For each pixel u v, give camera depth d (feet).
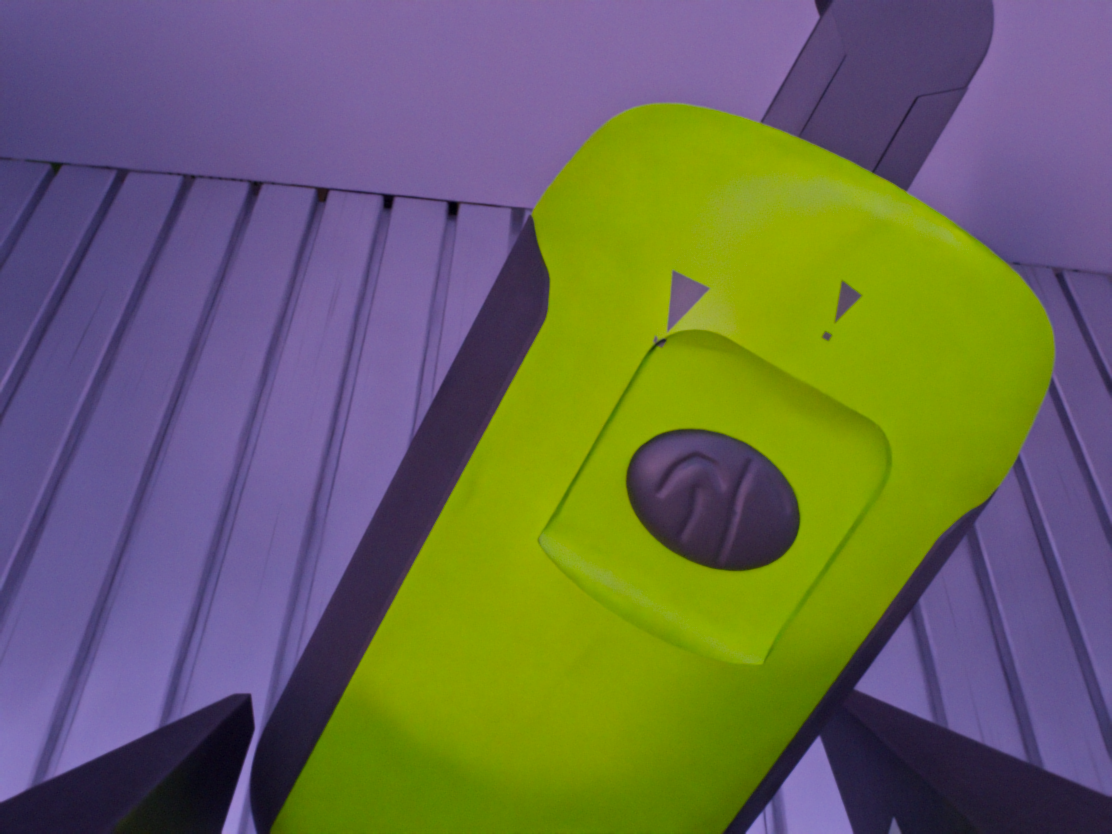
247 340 1.755
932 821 0.289
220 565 1.464
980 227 2.121
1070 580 1.651
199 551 1.469
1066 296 2.200
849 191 0.258
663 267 0.273
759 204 0.263
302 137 1.942
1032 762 1.457
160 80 1.827
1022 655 1.542
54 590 1.396
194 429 1.613
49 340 1.694
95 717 1.287
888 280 0.260
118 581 1.459
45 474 1.518
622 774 0.307
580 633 0.294
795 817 1.327
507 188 2.052
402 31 1.734
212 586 1.476
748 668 0.298
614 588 0.296
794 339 0.264
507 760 0.308
